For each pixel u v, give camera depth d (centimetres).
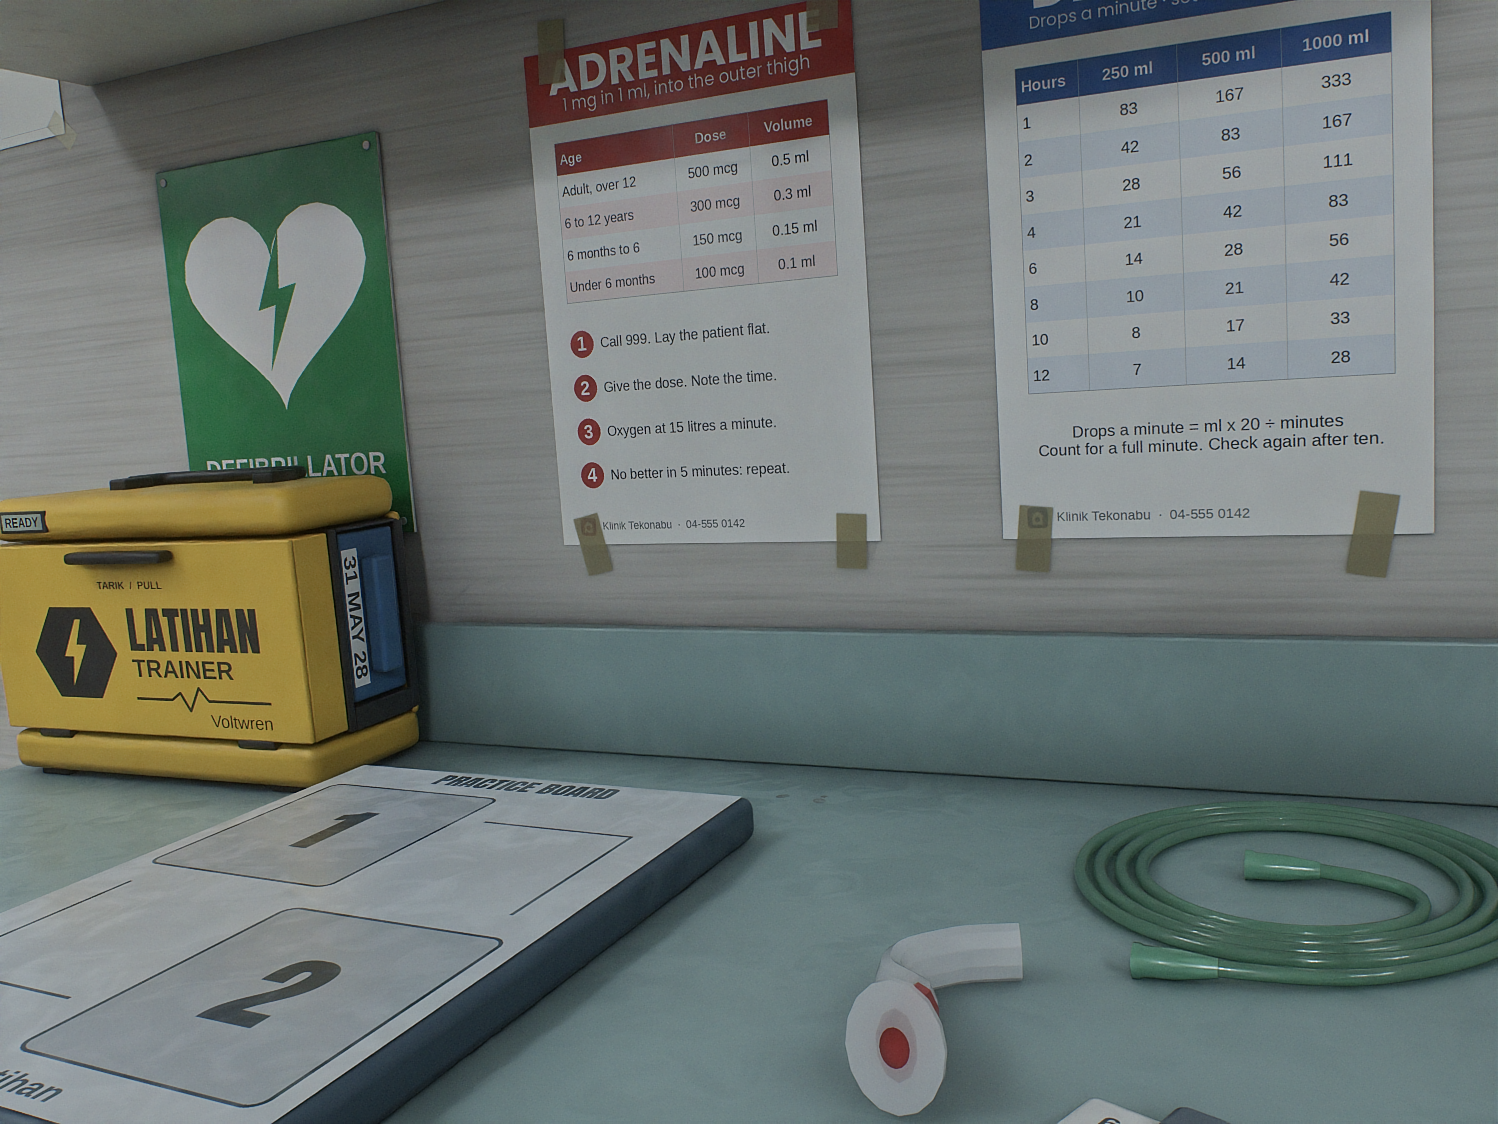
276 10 79.8
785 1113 39.8
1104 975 47.5
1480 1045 40.7
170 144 91.6
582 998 48.5
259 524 75.0
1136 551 68.4
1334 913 51.3
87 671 81.9
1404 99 60.1
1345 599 64.5
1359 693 63.4
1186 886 55.1
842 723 75.0
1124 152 65.6
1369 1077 39.4
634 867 55.5
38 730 85.5
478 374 83.7
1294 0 61.4
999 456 70.6
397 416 86.4
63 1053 41.8
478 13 79.8
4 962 49.4
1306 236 62.7
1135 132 65.2
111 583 80.0
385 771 73.0
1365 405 62.8
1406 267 61.2
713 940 52.9
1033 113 67.1
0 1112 38.4
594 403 80.4
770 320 74.8
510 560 84.8
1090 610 69.8
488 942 48.6
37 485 102.5
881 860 60.6
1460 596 62.3
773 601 77.4
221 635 77.1
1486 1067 39.5
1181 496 66.9
